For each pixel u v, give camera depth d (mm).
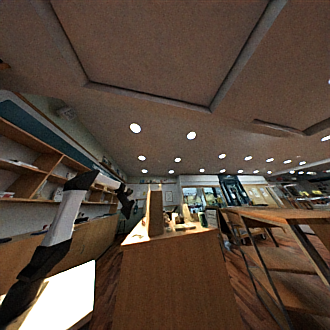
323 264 623
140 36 620
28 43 527
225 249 1765
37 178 856
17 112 673
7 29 479
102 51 669
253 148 2772
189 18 569
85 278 287
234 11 554
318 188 6580
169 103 961
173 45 667
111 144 2153
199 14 558
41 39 518
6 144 749
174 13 550
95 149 1950
